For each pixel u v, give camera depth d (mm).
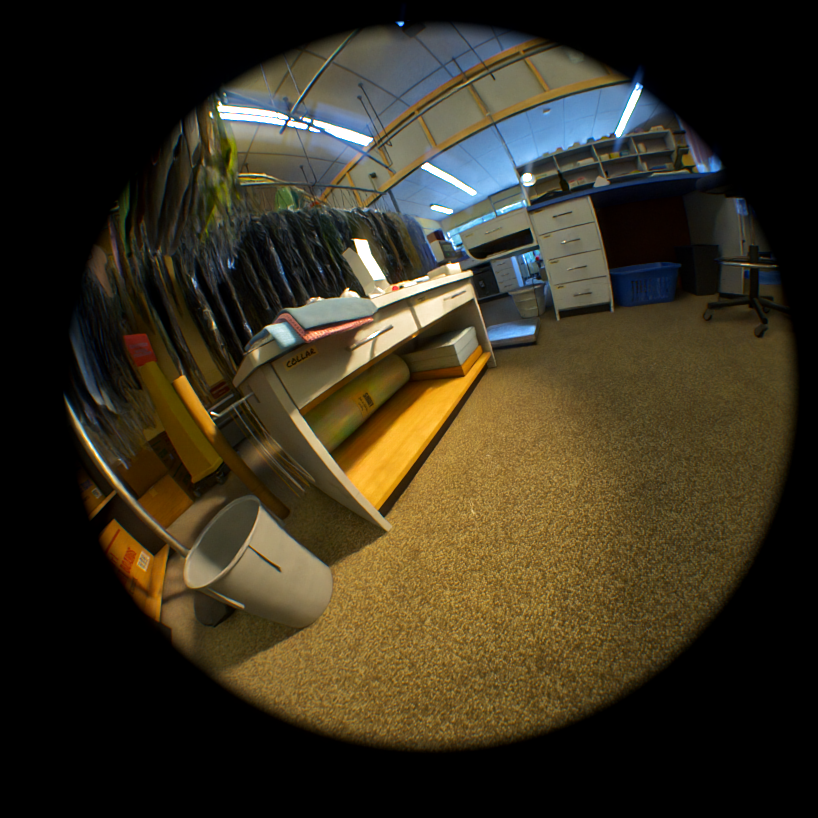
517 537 369
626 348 778
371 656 217
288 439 490
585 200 908
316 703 120
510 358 1169
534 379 883
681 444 329
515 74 698
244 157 1077
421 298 660
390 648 229
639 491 315
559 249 1180
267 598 228
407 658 209
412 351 1044
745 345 366
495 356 1276
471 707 115
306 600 289
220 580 177
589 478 408
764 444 161
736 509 145
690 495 235
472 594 296
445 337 1052
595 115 1416
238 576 202
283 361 334
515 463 549
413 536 458
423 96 1194
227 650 181
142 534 405
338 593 353
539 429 621
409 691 152
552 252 1216
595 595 207
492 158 2920
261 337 330
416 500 561
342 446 792
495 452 616
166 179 152
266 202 1991
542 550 323
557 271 1270
